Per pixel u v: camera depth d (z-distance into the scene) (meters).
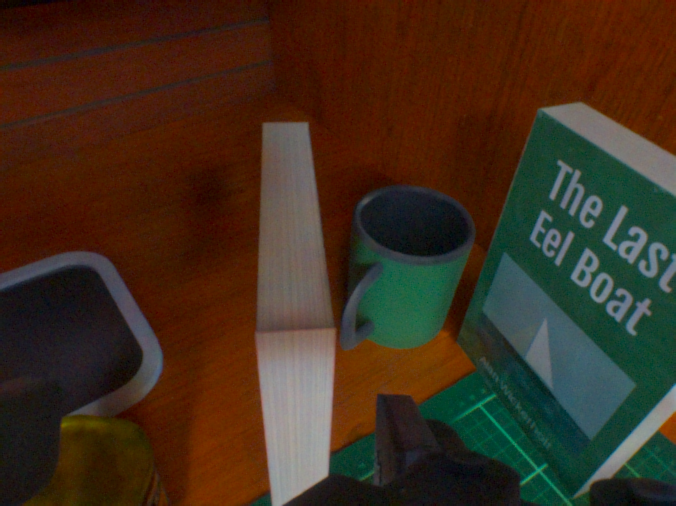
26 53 0.472
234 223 0.454
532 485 0.284
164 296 0.381
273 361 0.141
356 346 0.355
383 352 0.353
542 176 0.246
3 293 0.369
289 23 0.593
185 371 0.331
